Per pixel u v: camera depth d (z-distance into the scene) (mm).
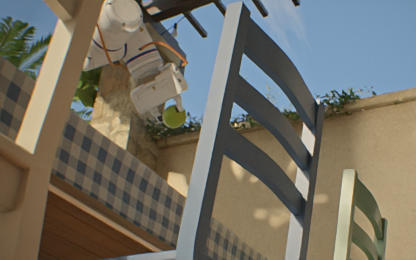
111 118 3719
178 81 1798
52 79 808
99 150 1324
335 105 3355
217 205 3508
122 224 1463
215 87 1158
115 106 3750
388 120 3295
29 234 727
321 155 3371
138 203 1426
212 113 1133
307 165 1448
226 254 1774
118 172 1375
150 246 1570
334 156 3335
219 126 1120
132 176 1417
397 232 3006
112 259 1088
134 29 1633
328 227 3167
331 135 3400
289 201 1342
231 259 1797
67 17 845
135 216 1410
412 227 2986
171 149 3831
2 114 1100
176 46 4388
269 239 3277
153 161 3796
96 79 3951
